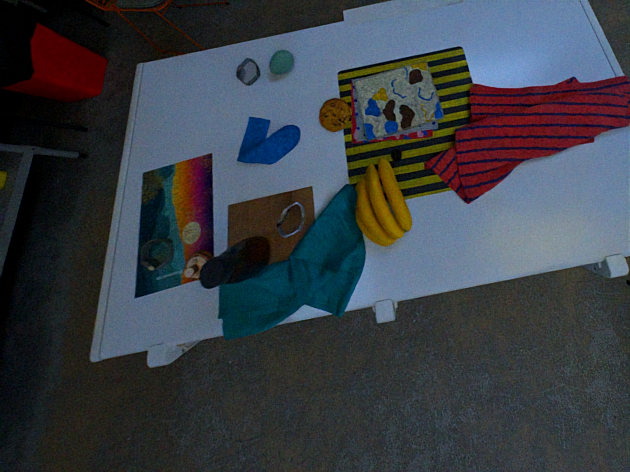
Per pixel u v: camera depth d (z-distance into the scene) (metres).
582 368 1.158
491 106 0.631
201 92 0.718
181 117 0.699
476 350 1.205
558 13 0.710
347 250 0.555
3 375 1.315
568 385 1.144
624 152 0.590
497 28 0.710
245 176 0.638
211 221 0.611
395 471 1.102
